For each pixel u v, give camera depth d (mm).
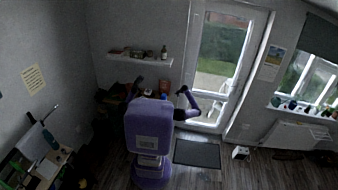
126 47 1601
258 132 2083
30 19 846
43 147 1008
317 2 745
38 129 953
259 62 1464
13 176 783
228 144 2298
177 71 1766
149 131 1126
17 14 713
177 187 1703
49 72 1207
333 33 934
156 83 1933
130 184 1686
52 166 959
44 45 1074
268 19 1265
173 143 2281
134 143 1204
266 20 1307
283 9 1069
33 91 1045
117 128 2066
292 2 997
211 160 2044
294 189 1542
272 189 1605
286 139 1880
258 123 1977
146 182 1572
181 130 2512
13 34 735
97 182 1640
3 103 750
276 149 2186
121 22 1523
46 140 999
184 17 1375
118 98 1799
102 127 2027
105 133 2144
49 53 1157
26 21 815
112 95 1807
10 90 805
